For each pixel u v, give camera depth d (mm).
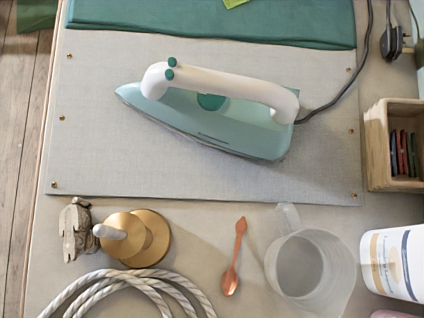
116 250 437
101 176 609
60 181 605
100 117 630
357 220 618
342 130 643
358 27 691
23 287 575
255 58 664
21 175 1524
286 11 682
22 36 1648
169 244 592
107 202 606
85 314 571
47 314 558
